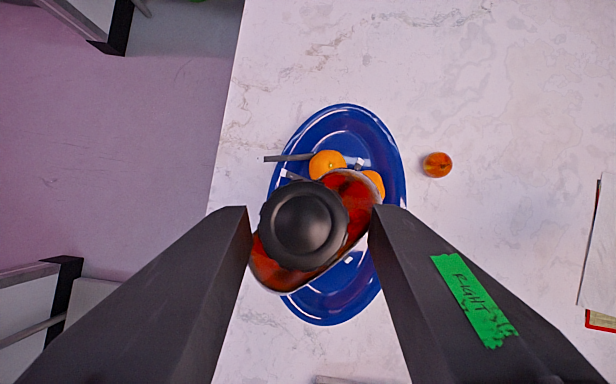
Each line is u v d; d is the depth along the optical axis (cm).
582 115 38.4
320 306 33.4
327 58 38.8
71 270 104.7
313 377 35.1
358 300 32.8
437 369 5.2
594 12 39.8
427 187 37.3
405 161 37.6
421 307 6.0
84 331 5.5
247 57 38.7
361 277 34.4
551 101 38.5
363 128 35.5
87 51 117.6
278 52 38.8
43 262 99.3
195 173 113.5
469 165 37.7
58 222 111.3
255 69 38.5
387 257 8.5
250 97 38.2
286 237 7.1
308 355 35.3
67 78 116.5
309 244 7.0
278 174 33.7
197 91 116.5
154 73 117.0
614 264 36.3
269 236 7.1
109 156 113.8
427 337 5.6
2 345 79.5
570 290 36.3
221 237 8.4
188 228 111.6
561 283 36.4
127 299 6.2
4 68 116.6
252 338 35.4
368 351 35.4
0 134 114.1
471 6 39.7
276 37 39.0
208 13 119.6
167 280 6.8
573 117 38.4
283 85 38.4
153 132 114.8
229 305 8.0
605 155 38.0
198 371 5.8
